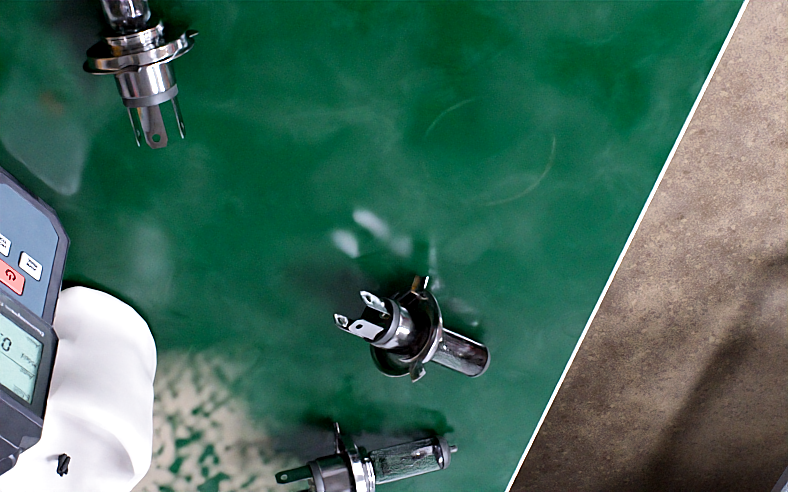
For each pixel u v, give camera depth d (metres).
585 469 1.926
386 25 0.543
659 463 1.927
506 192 0.600
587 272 0.632
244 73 0.553
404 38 0.548
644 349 1.784
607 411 1.854
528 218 0.610
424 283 0.620
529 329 0.652
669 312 1.745
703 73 0.567
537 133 0.581
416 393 0.675
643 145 0.588
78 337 0.602
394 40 0.548
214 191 0.590
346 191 0.594
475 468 0.713
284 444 0.692
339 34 0.545
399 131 0.576
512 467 0.714
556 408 1.844
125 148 0.573
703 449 1.915
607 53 0.558
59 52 0.542
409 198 0.598
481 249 0.619
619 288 1.714
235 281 0.622
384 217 0.604
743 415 1.876
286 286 0.626
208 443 0.688
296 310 0.636
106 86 0.553
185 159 0.578
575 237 0.618
